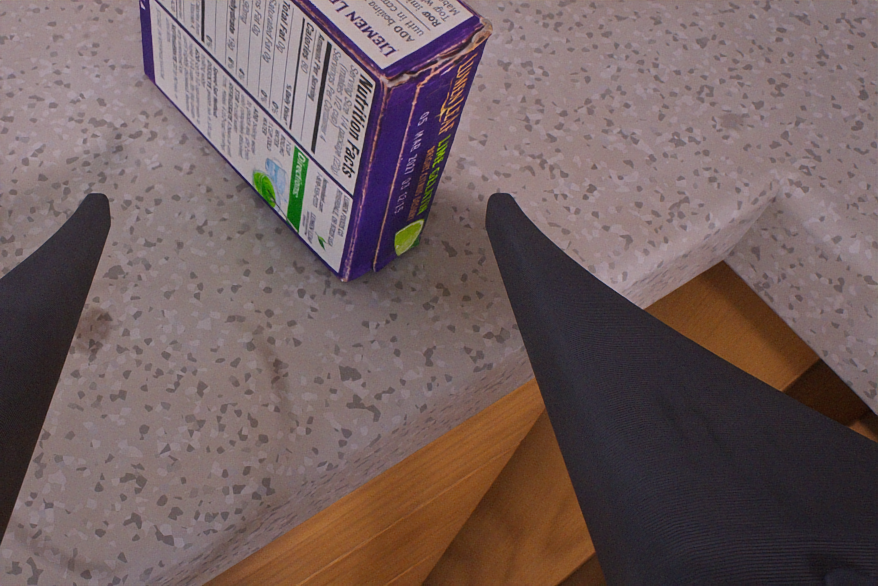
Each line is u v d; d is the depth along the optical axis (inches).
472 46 7.52
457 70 7.62
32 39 11.23
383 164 8.14
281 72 8.41
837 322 10.59
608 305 4.86
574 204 10.23
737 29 11.40
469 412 10.40
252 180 10.07
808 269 10.60
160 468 8.85
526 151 10.55
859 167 10.49
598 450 4.03
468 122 10.73
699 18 11.48
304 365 9.34
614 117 10.78
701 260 10.95
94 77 10.98
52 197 10.22
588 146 10.59
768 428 3.89
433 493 16.68
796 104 10.89
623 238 10.04
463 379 9.39
